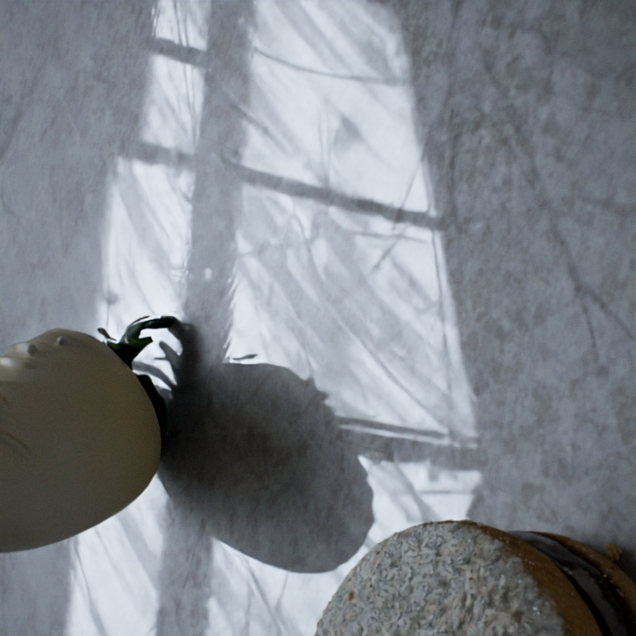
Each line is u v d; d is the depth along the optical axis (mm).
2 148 406
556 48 219
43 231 372
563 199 212
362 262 252
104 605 310
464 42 238
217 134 303
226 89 303
